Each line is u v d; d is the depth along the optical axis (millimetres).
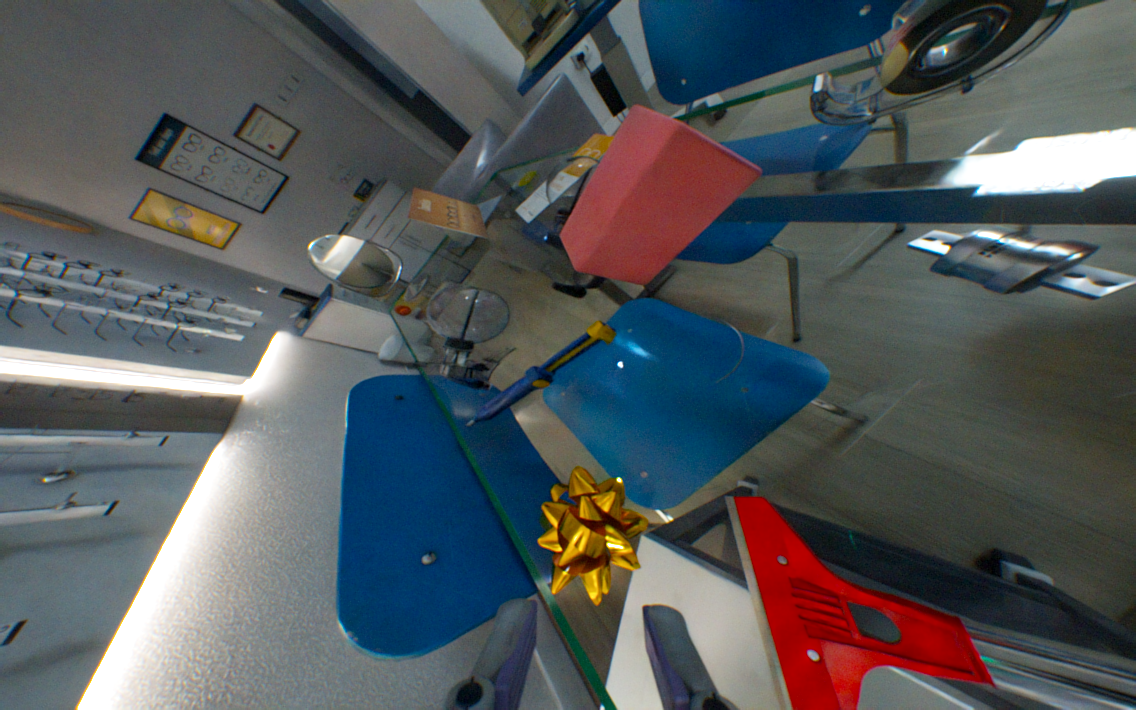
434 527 277
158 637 510
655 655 81
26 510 450
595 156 445
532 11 1028
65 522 539
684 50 552
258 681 514
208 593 589
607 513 184
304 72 2252
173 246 2364
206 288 1932
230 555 662
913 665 99
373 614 201
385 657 182
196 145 2160
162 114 2023
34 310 986
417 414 425
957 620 98
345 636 188
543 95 893
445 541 267
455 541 269
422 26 1357
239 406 1094
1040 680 83
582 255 224
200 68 2007
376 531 258
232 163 2295
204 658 511
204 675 494
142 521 591
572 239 244
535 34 1165
